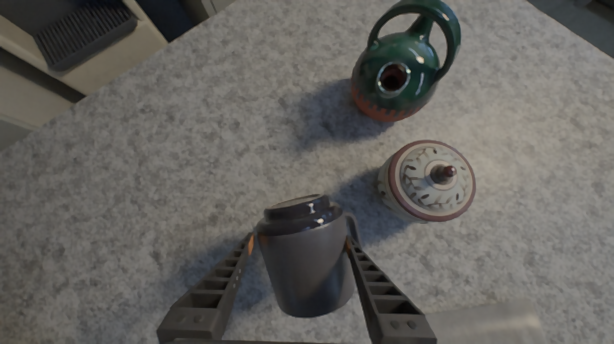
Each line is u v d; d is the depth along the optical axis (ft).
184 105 1.320
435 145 0.881
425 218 0.824
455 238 1.055
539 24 1.332
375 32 0.899
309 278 0.570
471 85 1.254
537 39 1.307
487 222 1.066
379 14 1.414
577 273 0.992
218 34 1.442
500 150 1.151
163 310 1.043
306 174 1.173
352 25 1.404
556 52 1.278
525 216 1.063
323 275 0.575
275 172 1.185
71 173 1.247
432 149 0.853
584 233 1.031
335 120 1.243
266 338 0.992
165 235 1.131
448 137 1.183
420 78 0.893
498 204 1.084
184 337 0.362
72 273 1.108
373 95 0.972
